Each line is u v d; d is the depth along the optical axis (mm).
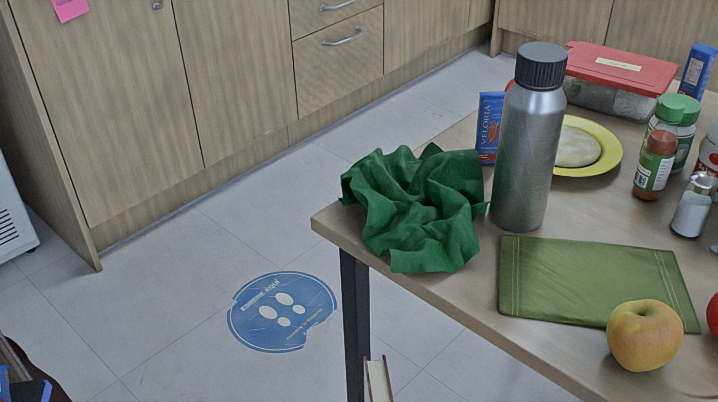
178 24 1688
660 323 593
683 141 859
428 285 735
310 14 2026
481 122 880
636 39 2377
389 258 773
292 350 1593
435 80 2724
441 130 2402
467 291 726
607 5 2395
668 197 855
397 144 2332
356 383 1028
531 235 800
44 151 1623
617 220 819
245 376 1534
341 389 1499
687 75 995
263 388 1505
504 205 786
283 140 2272
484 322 689
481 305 709
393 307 1701
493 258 769
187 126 1851
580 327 680
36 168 1767
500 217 801
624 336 600
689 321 677
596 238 793
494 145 900
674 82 1114
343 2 2113
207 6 1731
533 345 663
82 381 1530
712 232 796
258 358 1576
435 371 1533
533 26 2659
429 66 2757
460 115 2487
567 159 894
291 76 2078
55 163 1601
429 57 2729
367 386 696
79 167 1646
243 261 1855
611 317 626
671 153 802
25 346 1618
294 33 2009
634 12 2335
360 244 794
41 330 1660
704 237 789
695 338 664
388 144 2333
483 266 758
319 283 1777
